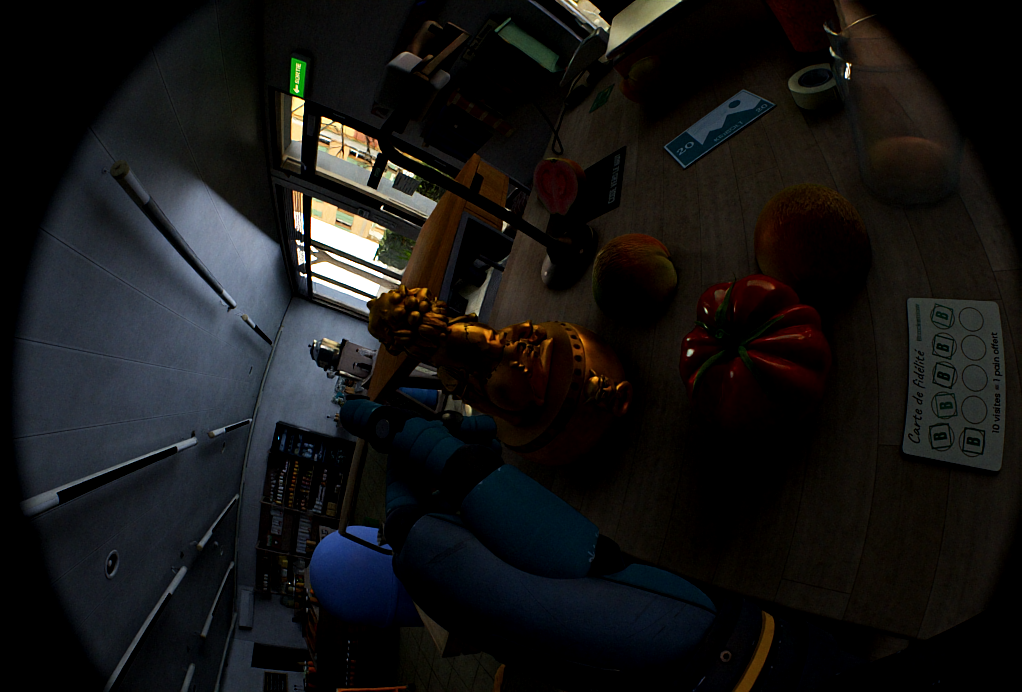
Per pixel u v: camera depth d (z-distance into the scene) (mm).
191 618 1993
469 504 86
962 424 63
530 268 464
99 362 722
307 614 2670
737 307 131
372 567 1018
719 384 141
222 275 1975
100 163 348
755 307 125
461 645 613
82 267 468
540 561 74
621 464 242
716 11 173
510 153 1706
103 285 628
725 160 219
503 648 71
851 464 111
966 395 62
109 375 820
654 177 296
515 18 794
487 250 3004
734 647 51
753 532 146
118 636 689
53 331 395
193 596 2156
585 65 500
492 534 80
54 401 446
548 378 232
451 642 597
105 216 494
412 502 98
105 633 580
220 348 2502
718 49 237
